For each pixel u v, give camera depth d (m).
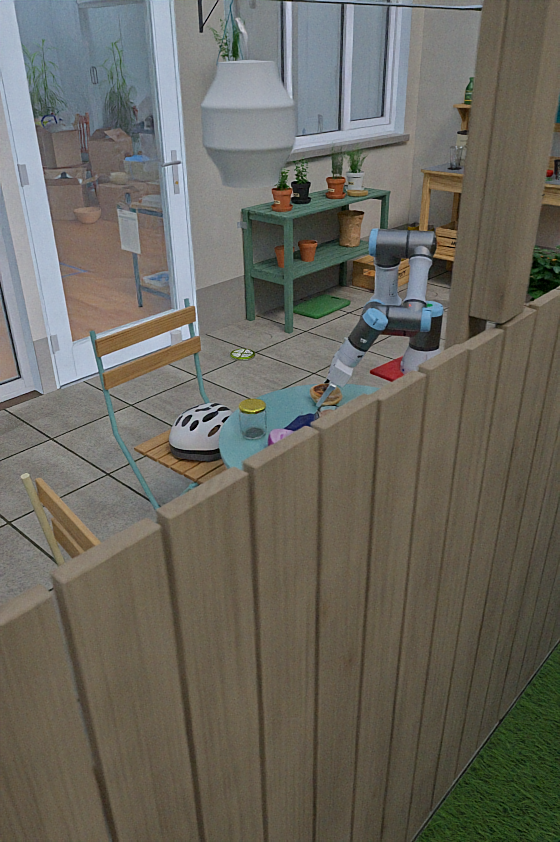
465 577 1.212
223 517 0.642
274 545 0.722
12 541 2.498
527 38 0.816
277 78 0.657
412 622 1.091
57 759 0.580
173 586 0.630
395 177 5.242
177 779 0.729
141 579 0.585
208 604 0.668
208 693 0.719
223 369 3.810
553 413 1.282
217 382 3.663
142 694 0.637
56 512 1.323
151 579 0.595
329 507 0.781
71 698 0.569
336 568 0.841
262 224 4.346
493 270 0.954
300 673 0.860
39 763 0.565
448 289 5.003
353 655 0.963
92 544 1.198
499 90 0.860
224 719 0.760
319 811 1.057
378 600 0.965
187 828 0.777
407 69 4.935
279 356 3.960
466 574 1.224
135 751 0.658
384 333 1.995
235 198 4.107
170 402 3.463
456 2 4.684
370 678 1.036
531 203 0.918
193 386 3.624
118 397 3.521
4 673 0.507
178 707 0.687
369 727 1.100
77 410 3.400
